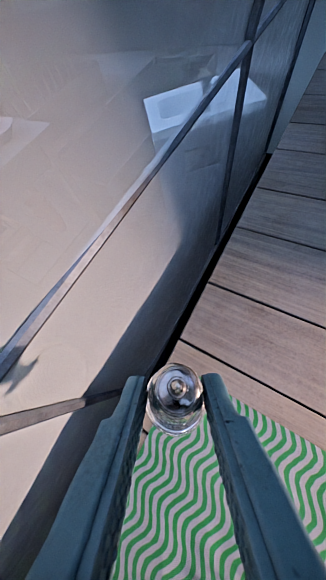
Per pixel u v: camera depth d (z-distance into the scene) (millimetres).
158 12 178
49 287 236
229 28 332
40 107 133
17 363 245
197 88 323
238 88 509
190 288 974
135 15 160
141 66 191
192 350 391
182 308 989
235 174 861
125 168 245
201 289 1210
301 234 454
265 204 510
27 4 105
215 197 731
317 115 619
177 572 271
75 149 171
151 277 476
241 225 496
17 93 119
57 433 406
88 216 228
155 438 340
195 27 242
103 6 137
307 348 355
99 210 239
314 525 265
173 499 303
